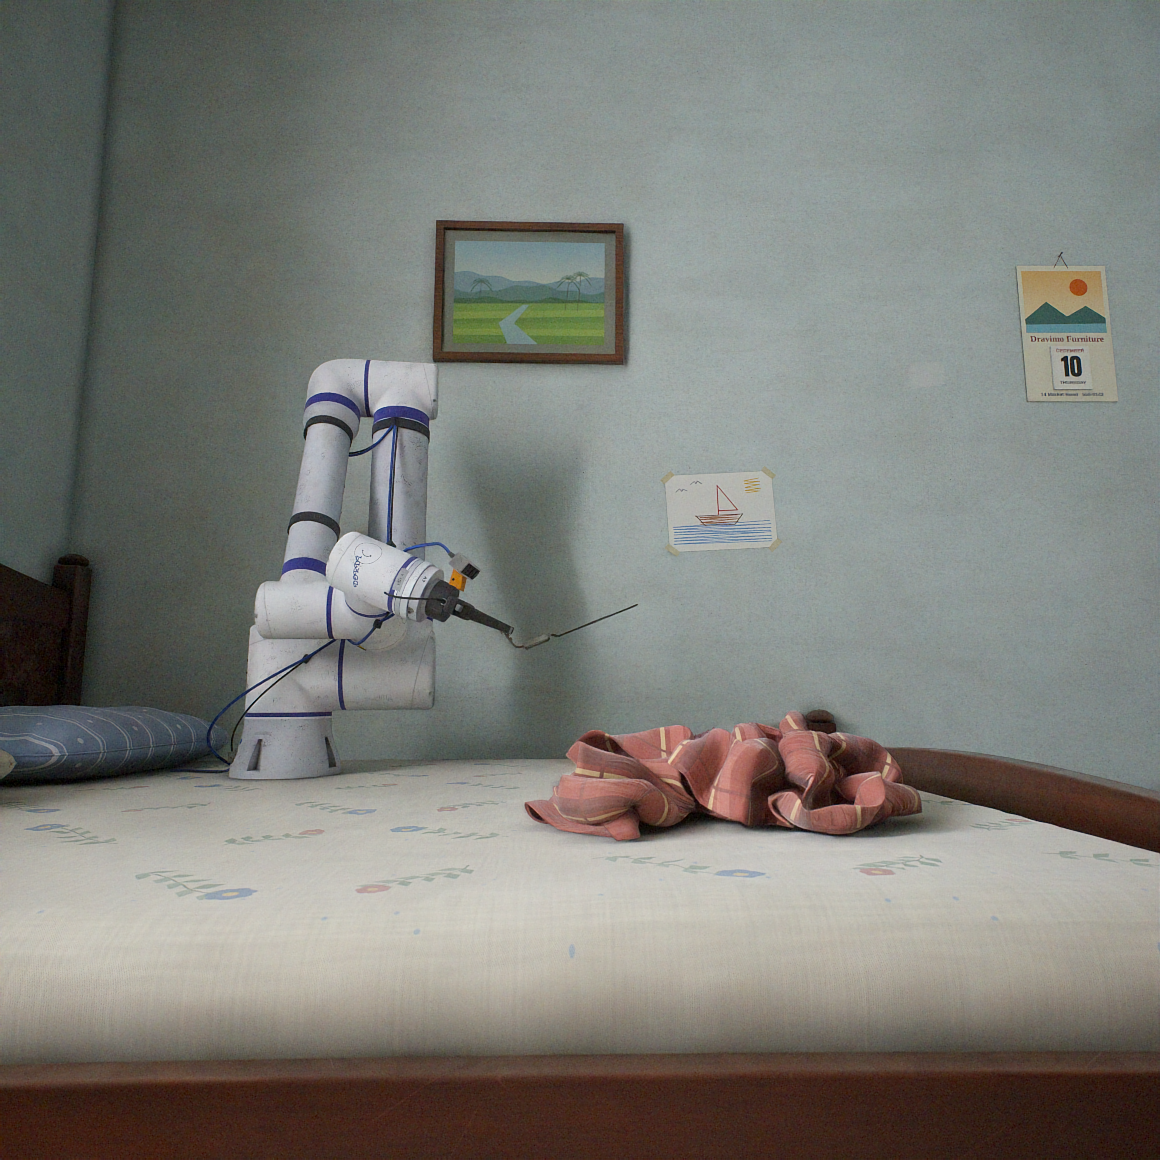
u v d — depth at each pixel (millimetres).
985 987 555
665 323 2200
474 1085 504
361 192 2238
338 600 1348
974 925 573
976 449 2164
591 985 550
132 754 1469
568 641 2067
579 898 601
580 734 2034
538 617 2075
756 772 874
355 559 1258
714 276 2223
